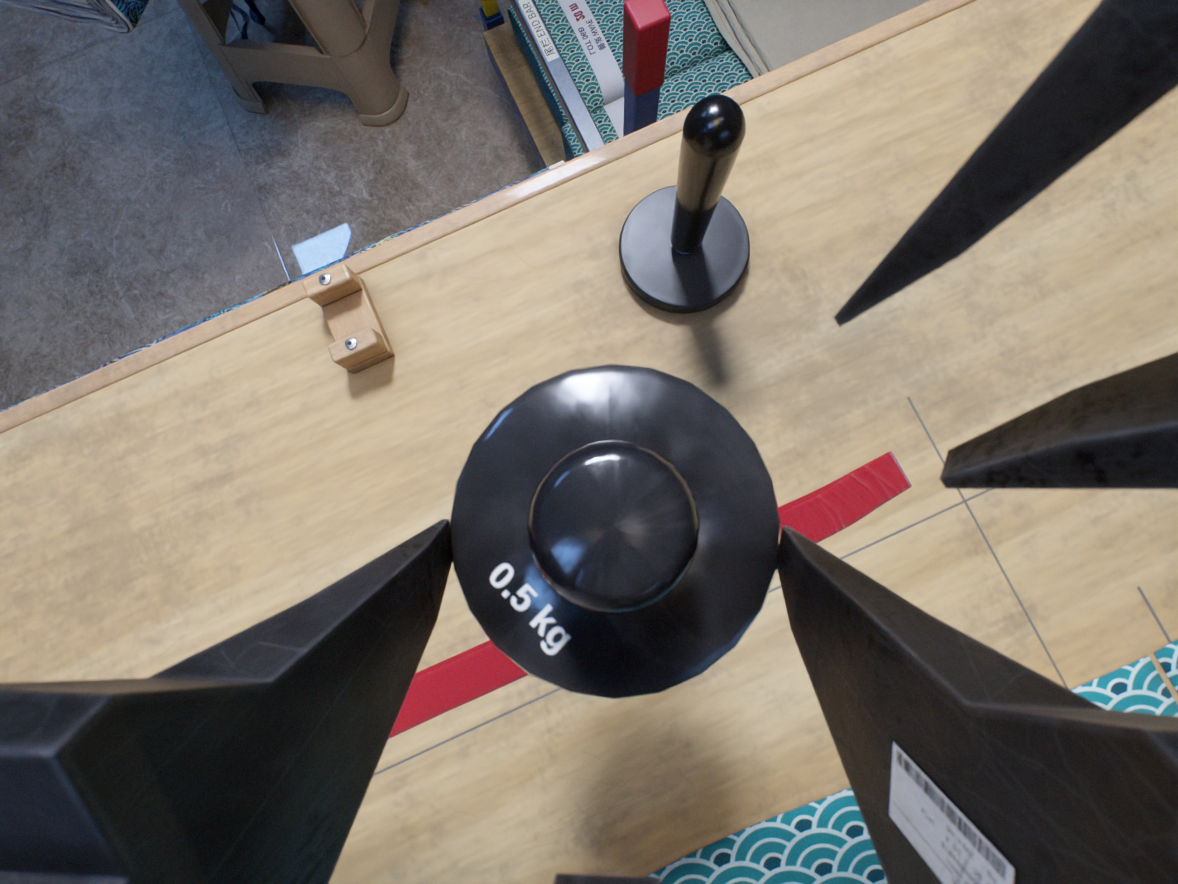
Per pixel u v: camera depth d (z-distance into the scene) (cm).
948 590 26.3
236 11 124.2
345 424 28.5
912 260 6.3
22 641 27.7
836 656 9.7
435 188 116.8
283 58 106.0
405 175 117.5
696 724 26.0
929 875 7.5
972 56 29.8
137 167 120.1
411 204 116.6
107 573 28.0
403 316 29.1
